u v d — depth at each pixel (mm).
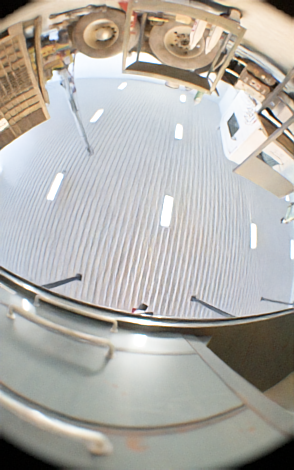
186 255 5402
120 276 4889
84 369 155
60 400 69
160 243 5342
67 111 6281
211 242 5677
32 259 4452
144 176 5866
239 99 2496
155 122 6795
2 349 96
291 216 1203
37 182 5112
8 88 534
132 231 5266
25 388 57
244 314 5195
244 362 391
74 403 74
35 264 4438
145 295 4866
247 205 6430
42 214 4886
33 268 4385
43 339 190
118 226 5257
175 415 79
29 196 4929
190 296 5069
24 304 285
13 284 346
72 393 91
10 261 4217
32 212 4821
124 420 66
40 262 4496
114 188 5557
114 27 633
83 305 421
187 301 5018
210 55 907
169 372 191
